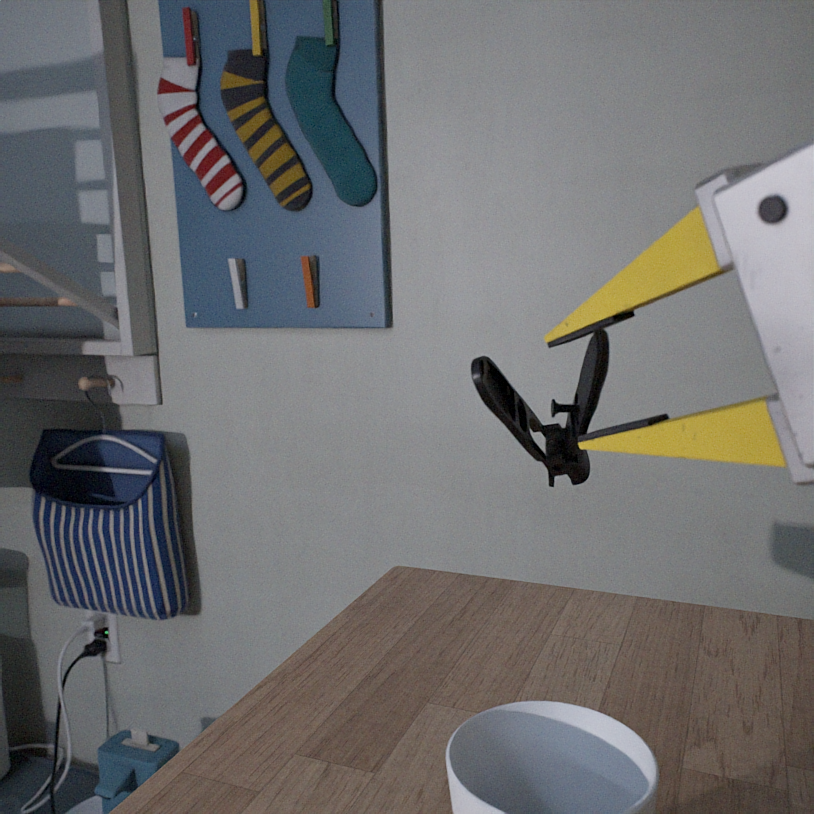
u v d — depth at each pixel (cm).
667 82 95.1
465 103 104.6
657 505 103.6
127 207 123.4
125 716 147.3
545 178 102.3
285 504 126.1
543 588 56.9
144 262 127.2
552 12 98.7
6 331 141.3
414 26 105.6
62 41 126.2
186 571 133.3
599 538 107.3
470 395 111.1
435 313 111.0
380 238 110.4
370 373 116.5
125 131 122.5
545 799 30.3
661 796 34.9
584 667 45.8
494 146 104.1
